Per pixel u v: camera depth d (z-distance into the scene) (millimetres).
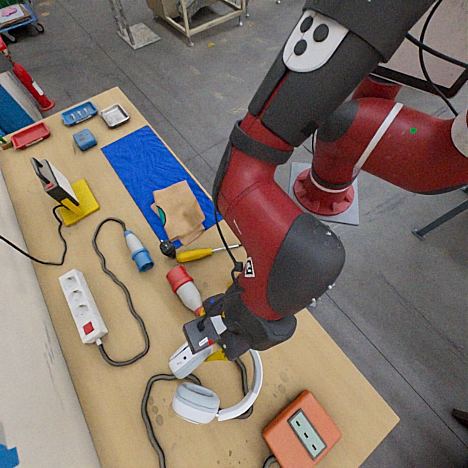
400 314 1428
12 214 788
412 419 1202
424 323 1399
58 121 1014
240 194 267
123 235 746
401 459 1136
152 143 922
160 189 819
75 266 707
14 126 1847
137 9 3469
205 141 2171
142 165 873
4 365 441
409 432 1179
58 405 495
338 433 472
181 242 722
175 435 515
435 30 359
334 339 1386
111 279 683
